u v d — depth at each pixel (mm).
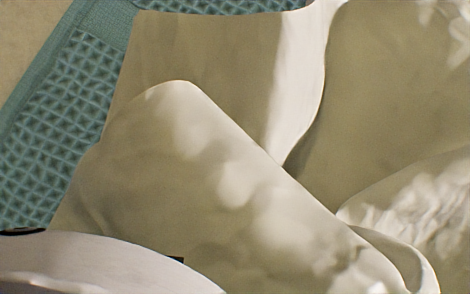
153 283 153
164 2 409
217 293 164
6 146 388
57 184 385
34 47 403
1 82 397
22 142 388
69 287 116
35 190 384
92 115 394
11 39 403
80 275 148
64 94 395
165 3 409
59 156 388
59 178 386
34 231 165
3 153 387
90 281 147
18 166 386
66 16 404
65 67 398
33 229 166
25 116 391
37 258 152
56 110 393
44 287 114
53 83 396
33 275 117
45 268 149
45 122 391
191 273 166
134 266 157
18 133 389
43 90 395
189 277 163
